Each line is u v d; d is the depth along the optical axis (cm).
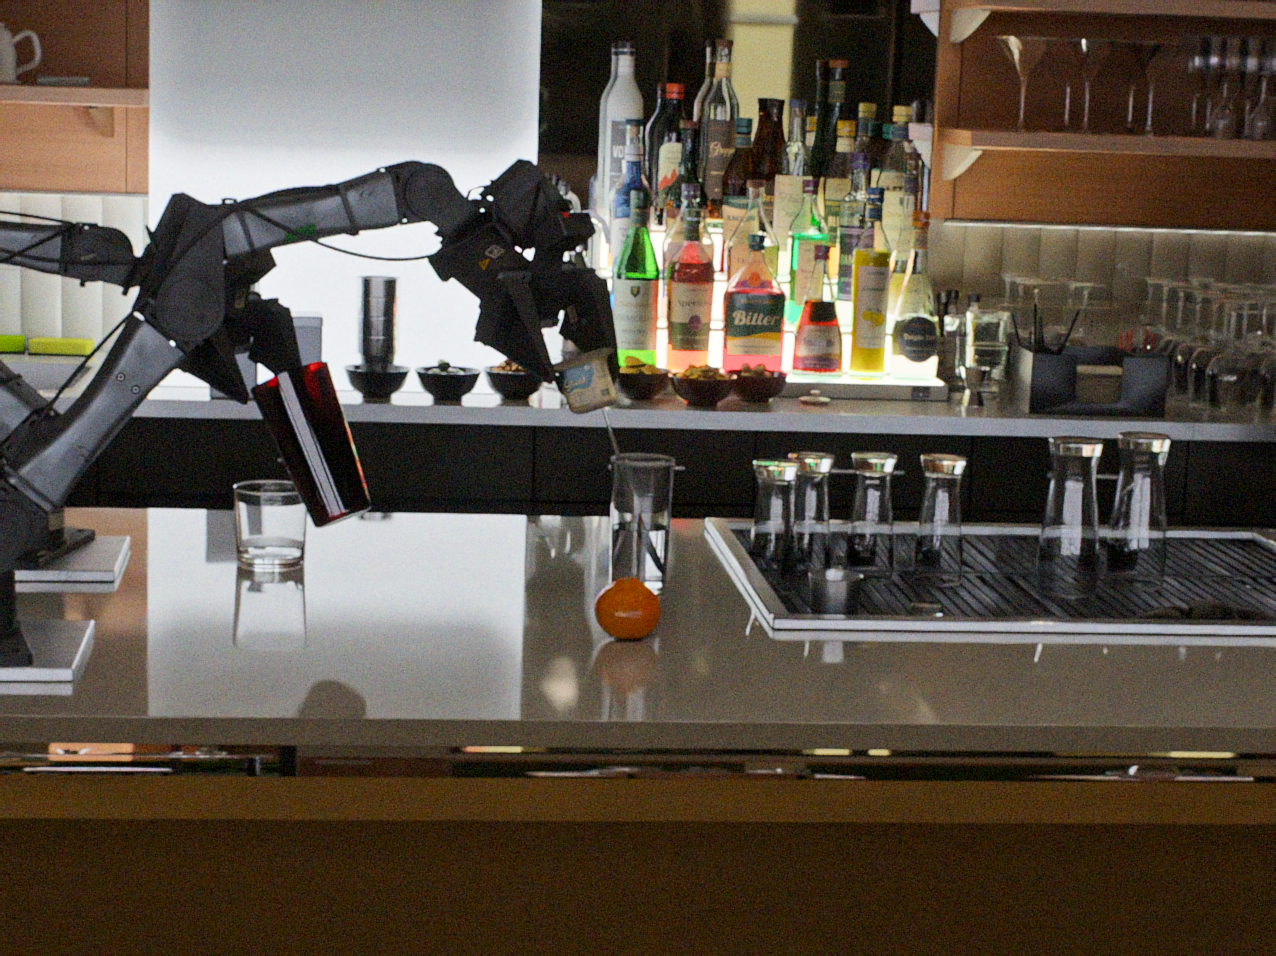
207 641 229.3
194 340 219.2
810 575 248.8
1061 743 211.3
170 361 219.2
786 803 213.1
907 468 405.2
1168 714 215.9
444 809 210.8
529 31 399.5
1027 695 220.7
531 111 401.8
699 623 244.6
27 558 253.3
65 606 241.5
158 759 204.5
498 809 211.2
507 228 230.4
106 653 223.3
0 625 218.0
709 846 220.0
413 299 405.2
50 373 427.7
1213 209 462.8
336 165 400.1
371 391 394.2
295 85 397.2
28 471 216.2
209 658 222.9
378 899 220.3
